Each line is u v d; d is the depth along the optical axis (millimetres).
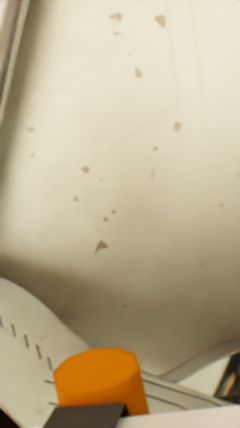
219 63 143
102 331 169
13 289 154
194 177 153
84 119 150
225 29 141
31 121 152
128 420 83
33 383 136
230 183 152
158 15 141
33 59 147
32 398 133
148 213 157
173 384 142
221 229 157
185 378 148
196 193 154
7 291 153
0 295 152
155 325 167
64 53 146
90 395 88
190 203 155
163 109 148
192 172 152
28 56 147
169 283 163
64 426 81
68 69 147
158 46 143
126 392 88
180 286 163
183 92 146
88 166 154
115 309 167
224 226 156
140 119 149
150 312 166
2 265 166
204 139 149
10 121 152
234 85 145
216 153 150
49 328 147
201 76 145
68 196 157
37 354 141
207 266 160
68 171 155
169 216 157
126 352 94
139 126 150
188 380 154
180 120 148
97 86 148
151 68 145
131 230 159
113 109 149
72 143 153
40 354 142
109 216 158
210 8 139
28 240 162
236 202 154
